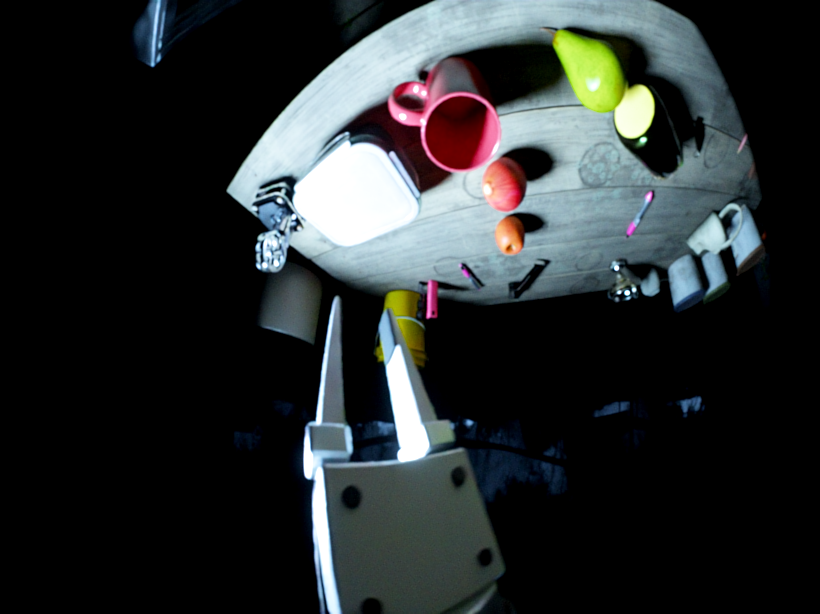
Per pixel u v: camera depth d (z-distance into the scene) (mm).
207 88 561
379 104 241
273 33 491
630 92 118
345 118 256
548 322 2929
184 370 793
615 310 2344
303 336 623
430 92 174
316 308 699
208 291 1000
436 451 93
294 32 521
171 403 673
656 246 338
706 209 155
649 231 311
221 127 805
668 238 296
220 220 1097
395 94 194
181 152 807
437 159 212
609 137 200
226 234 1131
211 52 412
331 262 606
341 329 124
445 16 142
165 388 659
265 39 499
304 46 591
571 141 234
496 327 3081
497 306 2738
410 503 59
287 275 611
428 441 90
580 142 229
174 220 806
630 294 421
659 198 230
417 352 676
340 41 606
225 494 789
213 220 1054
